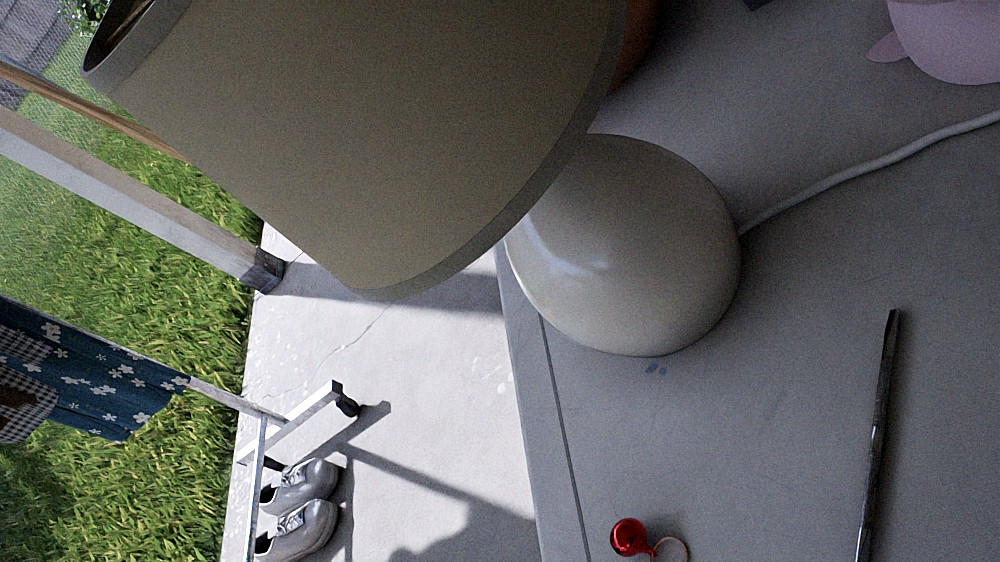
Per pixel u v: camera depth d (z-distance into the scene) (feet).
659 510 1.394
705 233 1.364
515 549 4.940
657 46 2.009
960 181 1.280
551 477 1.604
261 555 6.433
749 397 1.371
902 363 1.212
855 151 1.447
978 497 1.060
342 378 7.336
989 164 1.259
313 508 6.298
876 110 1.456
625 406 1.553
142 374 5.766
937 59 1.340
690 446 1.409
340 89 0.931
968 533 1.050
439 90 0.955
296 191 1.032
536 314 1.866
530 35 0.989
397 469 6.140
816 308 1.358
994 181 1.241
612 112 2.016
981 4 1.241
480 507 5.321
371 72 0.928
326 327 8.006
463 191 1.017
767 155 1.590
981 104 1.315
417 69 0.940
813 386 1.297
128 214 8.468
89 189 8.203
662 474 1.423
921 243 1.279
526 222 1.352
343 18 0.899
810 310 1.364
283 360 8.343
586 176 1.323
